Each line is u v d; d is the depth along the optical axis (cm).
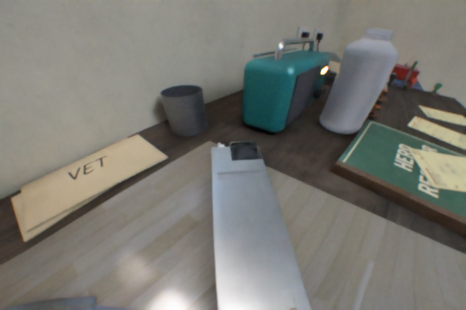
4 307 11.7
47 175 24.2
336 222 18.9
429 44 83.0
